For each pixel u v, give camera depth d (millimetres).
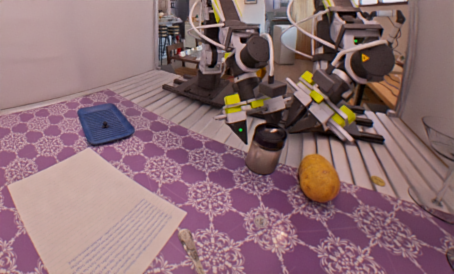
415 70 167
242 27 385
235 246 117
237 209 176
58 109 561
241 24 429
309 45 3033
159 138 416
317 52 365
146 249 135
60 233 152
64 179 268
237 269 87
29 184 238
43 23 631
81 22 737
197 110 548
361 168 141
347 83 186
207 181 254
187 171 290
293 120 248
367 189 102
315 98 221
